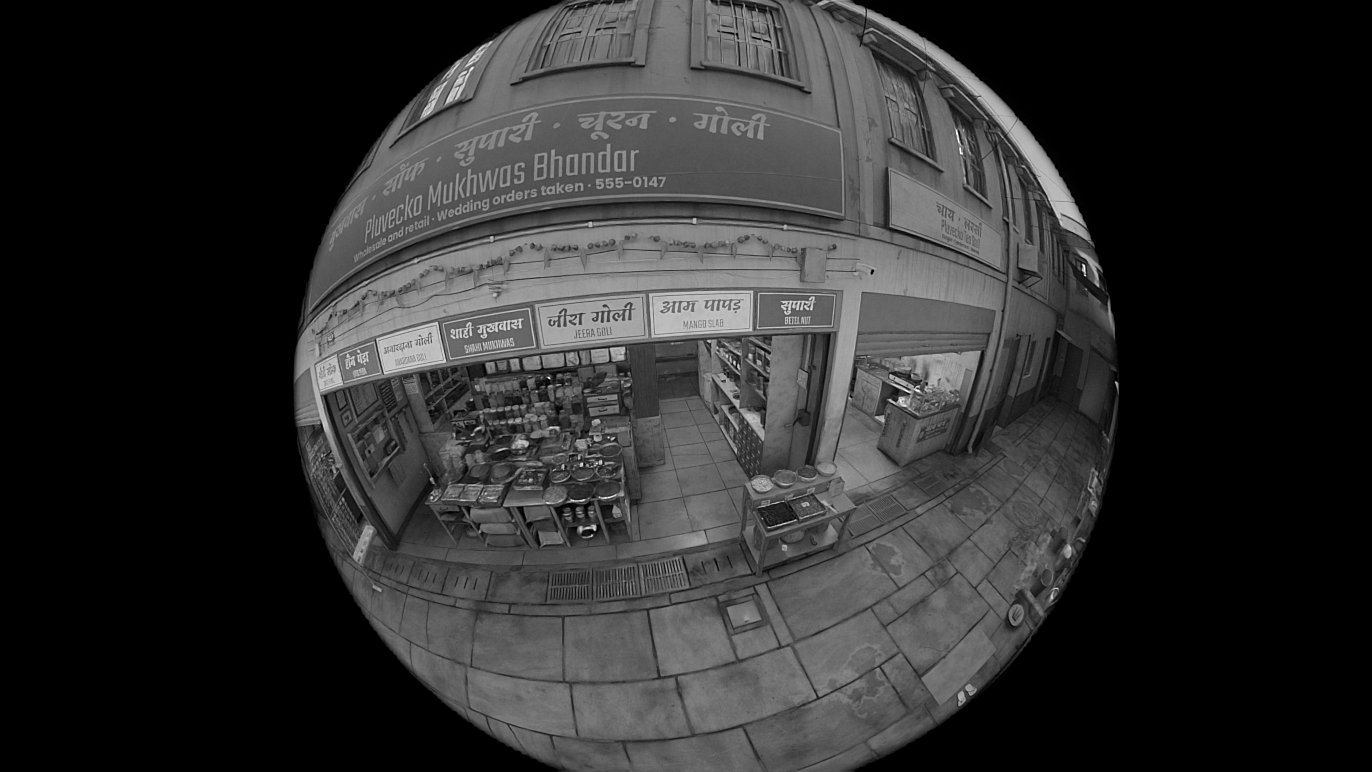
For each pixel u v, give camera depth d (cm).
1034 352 394.9
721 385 446.2
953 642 124.3
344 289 92.4
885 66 134.7
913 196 181.0
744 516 260.5
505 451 277.6
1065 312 449.2
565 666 142.9
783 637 177.3
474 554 225.1
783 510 227.2
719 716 116.4
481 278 140.3
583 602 204.0
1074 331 423.4
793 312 201.7
